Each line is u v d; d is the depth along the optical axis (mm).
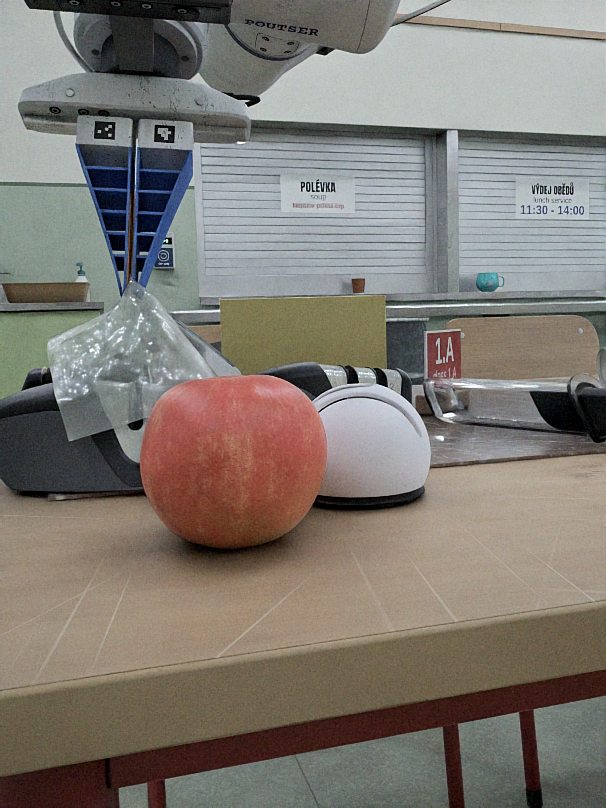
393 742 1310
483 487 431
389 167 4159
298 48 659
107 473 433
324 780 1208
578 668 255
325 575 290
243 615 252
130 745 215
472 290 4363
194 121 521
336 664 230
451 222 4131
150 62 502
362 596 267
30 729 207
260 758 280
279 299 728
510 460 505
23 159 3490
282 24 603
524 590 268
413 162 4195
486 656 244
